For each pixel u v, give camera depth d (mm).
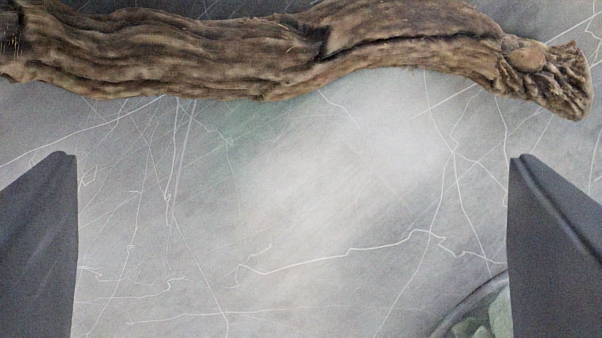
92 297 310
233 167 310
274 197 318
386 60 295
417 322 355
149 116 295
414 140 328
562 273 152
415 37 296
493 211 348
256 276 326
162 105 295
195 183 307
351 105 316
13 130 283
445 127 330
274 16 289
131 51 267
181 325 324
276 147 312
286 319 336
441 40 299
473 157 338
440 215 342
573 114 320
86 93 269
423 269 347
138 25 269
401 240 340
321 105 312
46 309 159
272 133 310
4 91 278
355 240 334
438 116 327
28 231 149
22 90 280
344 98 314
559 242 153
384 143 324
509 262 180
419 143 329
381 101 319
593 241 146
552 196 162
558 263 154
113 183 299
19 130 284
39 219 154
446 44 300
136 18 271
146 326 320
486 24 307
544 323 160
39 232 154
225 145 306
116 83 270
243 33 281
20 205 154
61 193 165
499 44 308
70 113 287
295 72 285
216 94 281
